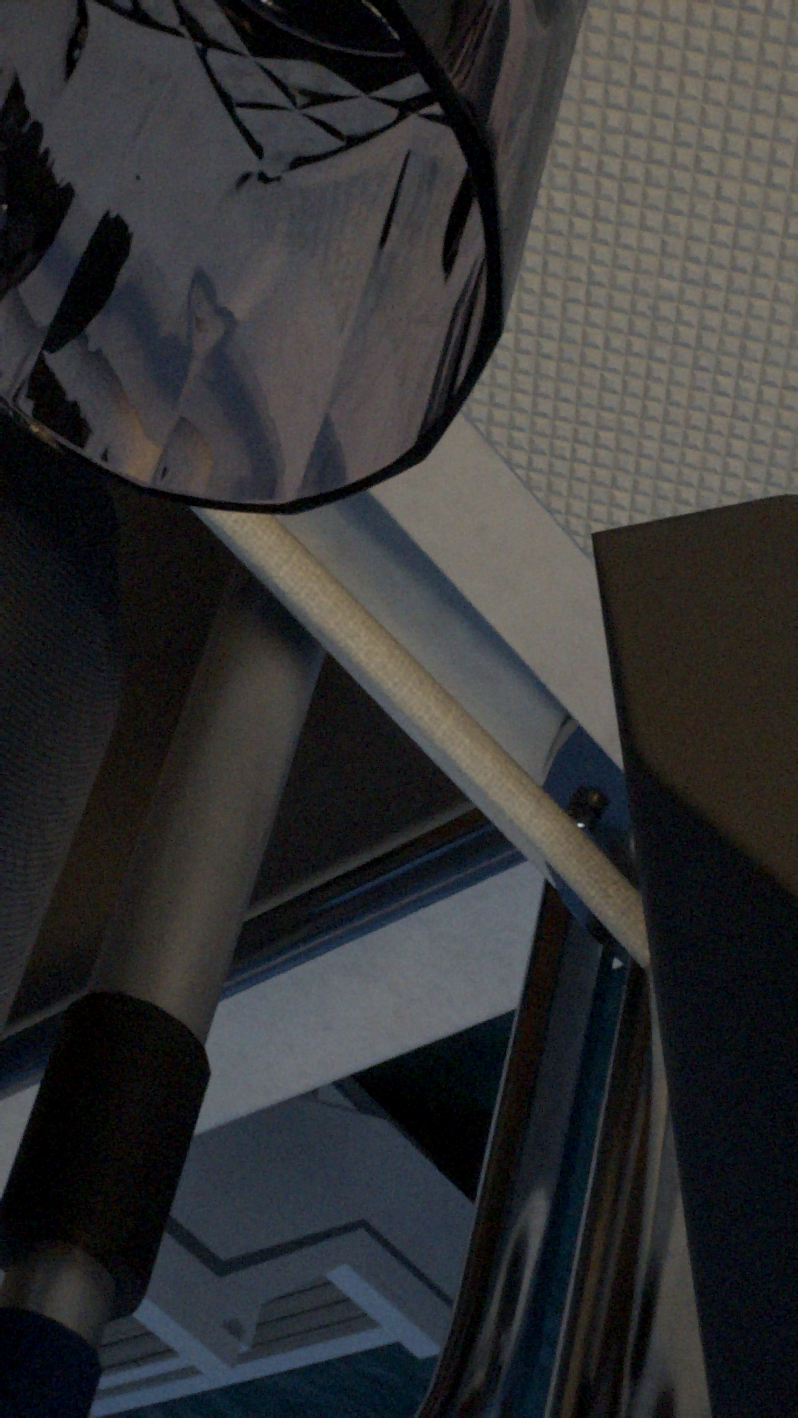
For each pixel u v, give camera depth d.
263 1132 3.402
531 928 0.860
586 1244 0.429
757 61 0.322
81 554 0.923
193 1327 3.182
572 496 0.391
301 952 0.783
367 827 0.877
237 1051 0.975
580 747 0.493
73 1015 0.446
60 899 1.070
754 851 0.083
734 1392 0.112
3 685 0.862
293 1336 3.793
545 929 0.652
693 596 0.104
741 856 0.083
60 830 0.895
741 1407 0.111
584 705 0.429
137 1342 3.335
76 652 0.905
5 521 0.892
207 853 0.471
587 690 0.426
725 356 0.361
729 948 0.088
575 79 0.332
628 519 0.391
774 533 0.108
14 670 0.869
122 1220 0.418
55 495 0.928
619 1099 0.446
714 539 0.109
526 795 0.472
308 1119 3.491
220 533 0.487
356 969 0.909
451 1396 0.561
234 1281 3.257
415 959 0.893
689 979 0.095
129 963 0.452
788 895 0.080
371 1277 3.513
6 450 0.924
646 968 0.464
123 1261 0.416
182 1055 0.443
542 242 0.355
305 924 0.777
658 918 0.096
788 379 0.361
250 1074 0.986
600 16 0.323
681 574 0.106
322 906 0.771
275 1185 3.388
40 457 0.938
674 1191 0.419
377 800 0.884
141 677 1.158
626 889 0.468
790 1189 0.092
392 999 0.917
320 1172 3.476
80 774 0.912
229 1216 3.291
